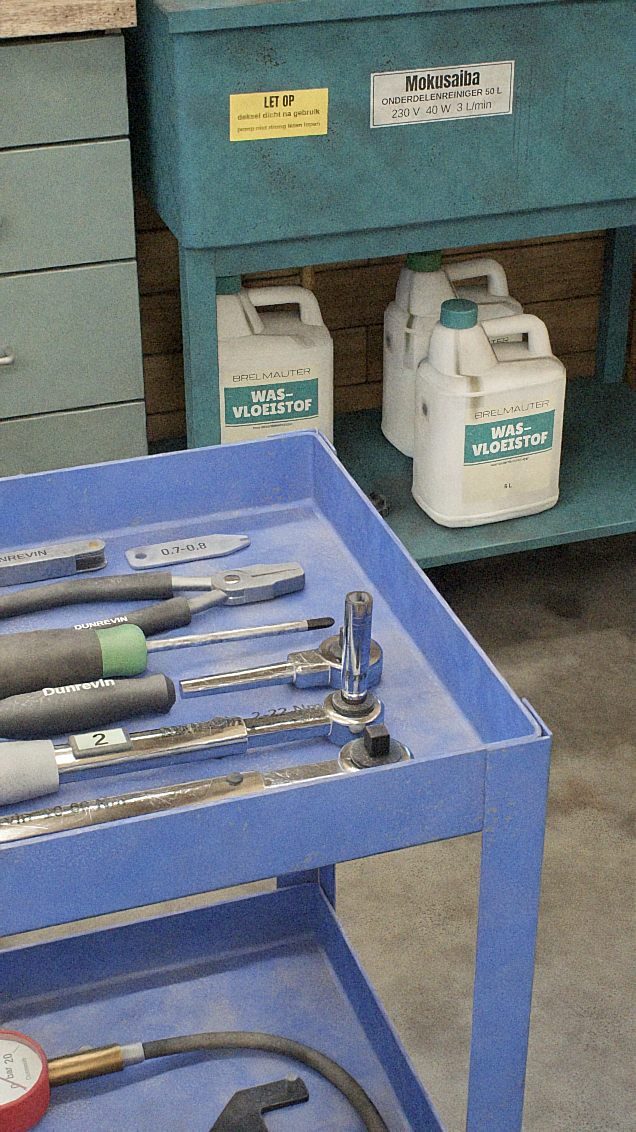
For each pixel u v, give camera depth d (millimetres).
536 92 2021
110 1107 1107
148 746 823
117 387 2154
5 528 1011
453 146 2020
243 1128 1085
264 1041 1140
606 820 2140
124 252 2073
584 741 2277
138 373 2153
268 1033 1161
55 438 2160
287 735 845
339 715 849
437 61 1964
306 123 1950
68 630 895
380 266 2665
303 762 847
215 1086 1122
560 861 2075
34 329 2083
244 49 1888
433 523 2376
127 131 2004
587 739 2280
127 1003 1184
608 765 2233
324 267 2634
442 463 2313
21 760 802
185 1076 1129
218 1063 1138
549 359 2316
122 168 2023
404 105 1977
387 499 2434
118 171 2023
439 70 1970
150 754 823
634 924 1982
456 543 2330
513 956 847
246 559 1010
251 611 963
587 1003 1878
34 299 2065
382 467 2515
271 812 758
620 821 2138
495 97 2007
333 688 900
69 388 2134
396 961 1933
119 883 751
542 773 795
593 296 2812
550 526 2368
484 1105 893
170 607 940
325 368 2403
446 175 2035
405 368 2467
